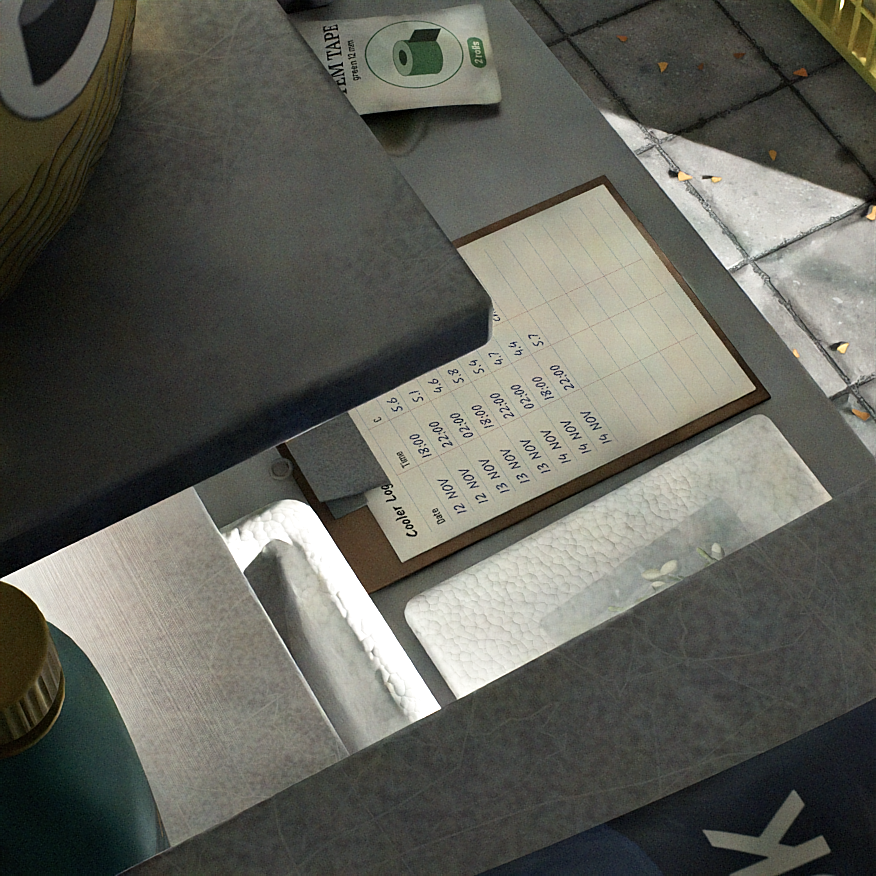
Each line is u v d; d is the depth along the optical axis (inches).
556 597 42.28
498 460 45.32
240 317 11.97
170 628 25.34
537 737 11.37
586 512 43.39
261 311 11.99
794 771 10.52
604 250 48.45
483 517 44.54
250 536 36.45
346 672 35.63
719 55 97.43
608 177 49.89
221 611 25.46
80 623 25.38
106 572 25.77
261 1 13.36
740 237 91.38
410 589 43.79
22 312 12.00
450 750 11.33
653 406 46.06
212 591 25.62
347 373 11.80
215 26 13.24
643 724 11.40
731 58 97.29
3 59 10.13
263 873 10.94
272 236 12.29
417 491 44.90
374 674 34.99
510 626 41.93
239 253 12.22
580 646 11.67
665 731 11.38
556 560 42.75
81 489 11.35
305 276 12.12
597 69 96.93
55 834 17.08
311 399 11.78
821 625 11.73
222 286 12.09
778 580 11.89
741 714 11.43
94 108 11.48
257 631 25.31
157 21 13.27
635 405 46.08
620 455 45.37
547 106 51.14
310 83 12.96
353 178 12.53
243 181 12.52
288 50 13.11
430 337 11.96
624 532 43.10
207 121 12.79
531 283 47.94
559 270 48.14
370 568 43.94
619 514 43.34
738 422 46.02
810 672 11.56
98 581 25.70
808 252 90.92
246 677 24.97
